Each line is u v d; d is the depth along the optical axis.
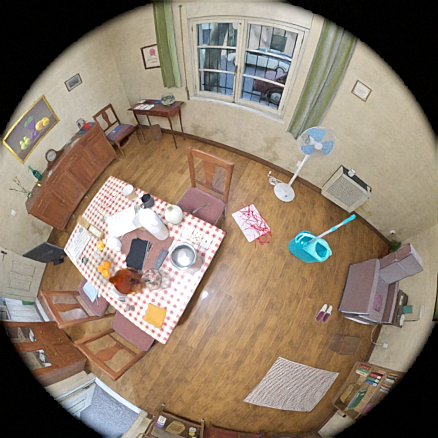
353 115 0.898
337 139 1.269
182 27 0.645
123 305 0.889
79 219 1.053
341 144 1.285
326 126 1.226
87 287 1.160
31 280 1.241
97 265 0.976
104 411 0.754
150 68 1.279
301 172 2.037
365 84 0.517
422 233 1.007
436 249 0.613
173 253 0.765
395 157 0.845
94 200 1.179
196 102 1.746
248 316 1.560
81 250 0.999
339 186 1.641
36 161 1.008
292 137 1.625
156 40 0.776
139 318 0.866
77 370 0.859
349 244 1.863
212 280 1.701
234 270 1.742
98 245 0.996
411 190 0.893
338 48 0.364
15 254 0.888
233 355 1.390
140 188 2.111
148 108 1.723
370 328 1.357
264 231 1.870
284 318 1.542
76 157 1.461
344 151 1.331
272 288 1.671
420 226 1.014
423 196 0.746
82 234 1.048
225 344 1.441
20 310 1.099
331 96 0.818
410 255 0.718
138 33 0.665
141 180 2.163
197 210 1.474
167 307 0.907
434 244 0.676
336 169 1.617
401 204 1.163
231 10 0.379
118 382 1.108
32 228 1.288
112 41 0.692
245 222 1.934
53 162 1.219
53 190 1.301
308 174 1.991
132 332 1.059
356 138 1.087
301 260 1.786
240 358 1.374
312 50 0.550
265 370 1.302
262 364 1.336
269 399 1.109
